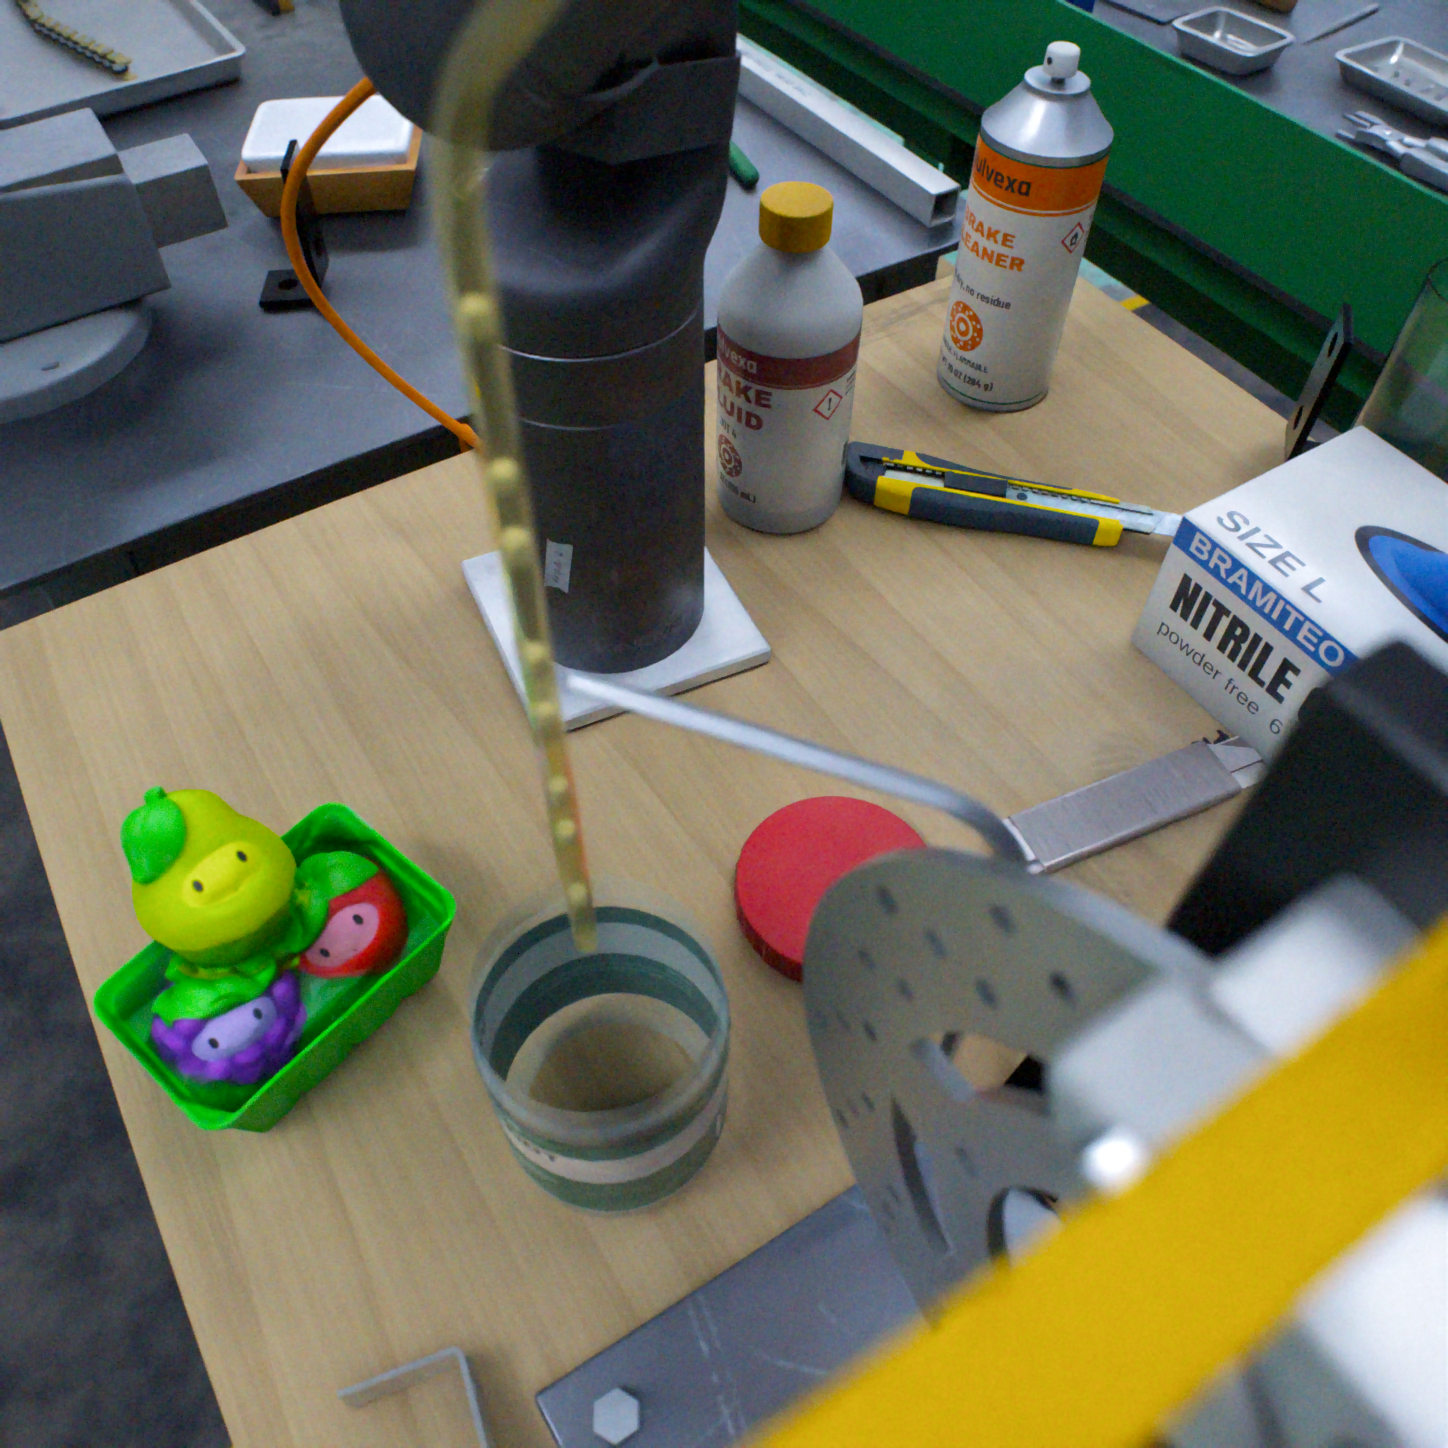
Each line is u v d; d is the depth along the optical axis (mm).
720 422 582
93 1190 1255
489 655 562
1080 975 171
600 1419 351
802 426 556
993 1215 250
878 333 729
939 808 211
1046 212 580
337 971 418
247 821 393
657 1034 445
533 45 299
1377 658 127
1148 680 556
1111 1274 69
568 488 452
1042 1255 69
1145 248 894
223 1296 385
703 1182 411
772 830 483
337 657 560
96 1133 1293
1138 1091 122
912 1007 234
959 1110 236
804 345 521
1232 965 127
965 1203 256
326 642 566
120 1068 434
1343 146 689
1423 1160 73
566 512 462
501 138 336
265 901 383
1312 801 134
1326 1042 78
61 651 562
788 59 1358
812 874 471
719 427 586
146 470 645
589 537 472
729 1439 353
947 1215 271
